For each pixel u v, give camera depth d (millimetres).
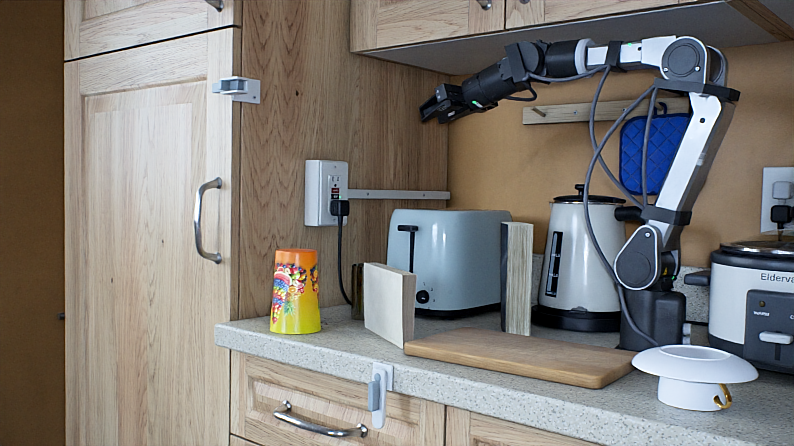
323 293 1383
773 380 896
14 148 1969
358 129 1431
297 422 1050
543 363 891
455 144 1646
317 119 1347
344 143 1404
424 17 1275
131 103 1412
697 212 1305
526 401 814
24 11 1969
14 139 1968
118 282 1458
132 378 1434
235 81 1161
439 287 1266
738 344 923
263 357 1114
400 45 1318
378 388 939
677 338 1003
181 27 1288
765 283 892
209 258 1220
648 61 1008
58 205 2069
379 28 1344
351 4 1388
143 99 1385
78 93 1541
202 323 1285
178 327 1324
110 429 1497
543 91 1498
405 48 1341
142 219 1393
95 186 1508
